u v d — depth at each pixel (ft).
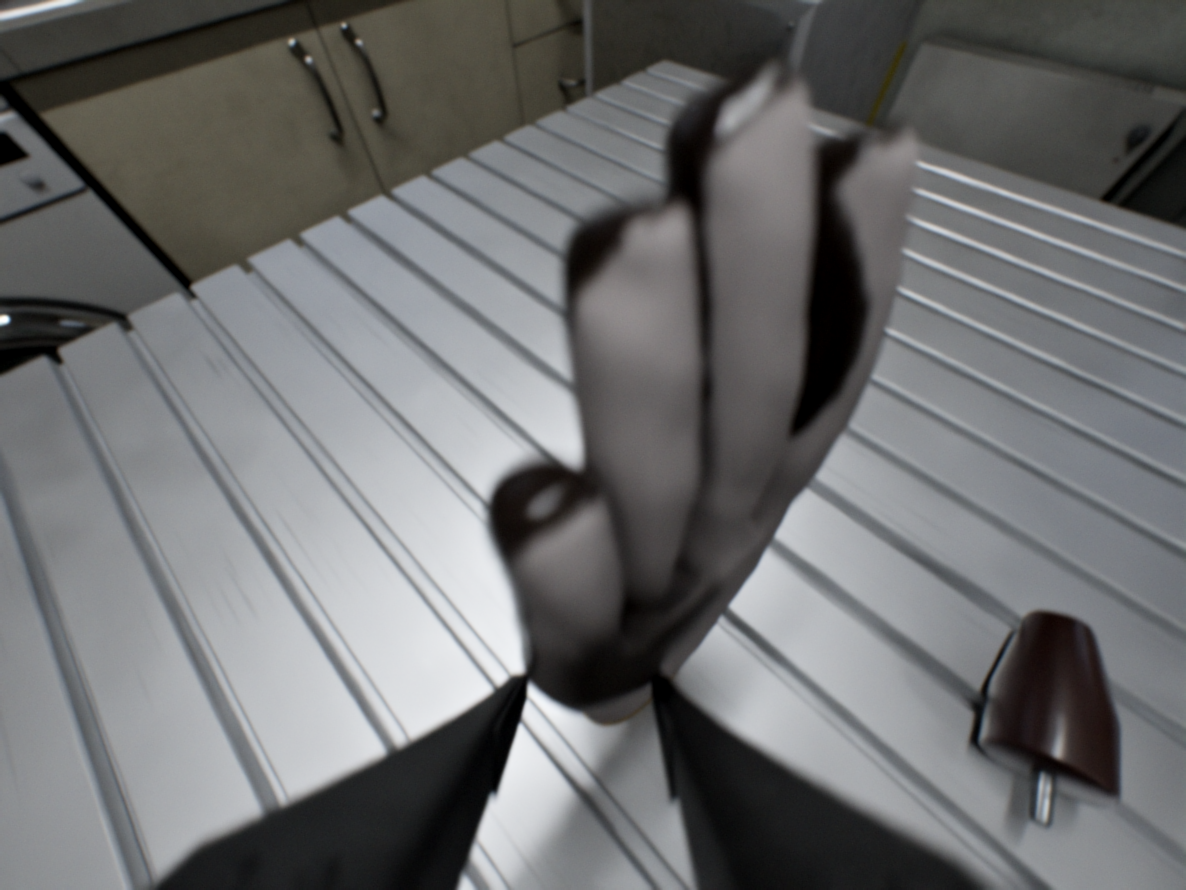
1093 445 0.968
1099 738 0.584
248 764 0.712
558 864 0.631
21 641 0.807
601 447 0.192
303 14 2.374
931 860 0.187
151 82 2.129
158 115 2.204
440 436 1.021
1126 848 0.626
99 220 2.276
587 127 1.793
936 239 1.359
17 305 2.210
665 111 1.851
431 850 0.209
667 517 0.210
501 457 0.988
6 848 0.655
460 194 1.588
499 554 0.170
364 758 0.702
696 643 0.492
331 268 1.404
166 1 1.987
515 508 0.164
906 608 0.801
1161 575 0.821
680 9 2.545
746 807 0.222
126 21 1.939
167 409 1.081
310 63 2.409
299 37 2.413
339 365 1.197
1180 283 1.231
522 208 1.500
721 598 0.369
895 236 0.199
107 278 2.418
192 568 0.871
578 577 0.174
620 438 0.184
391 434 1.027
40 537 0.913
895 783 0.670
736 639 0.781
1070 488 0.926
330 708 0.740
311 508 0.933
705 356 0.198
